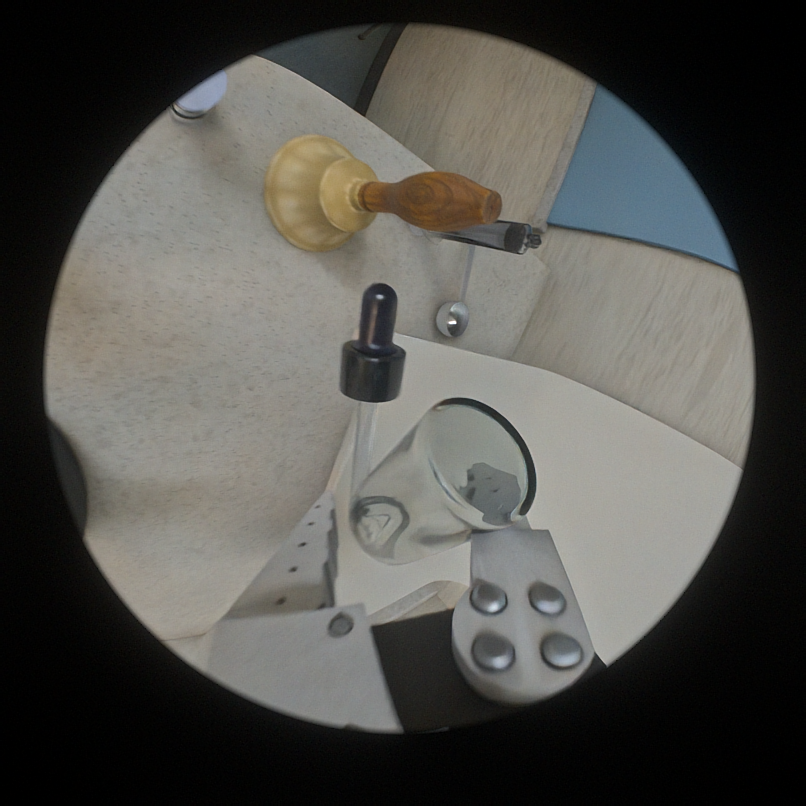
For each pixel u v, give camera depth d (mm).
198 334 213
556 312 465
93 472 200
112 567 236
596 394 391
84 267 151
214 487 275
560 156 447
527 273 433
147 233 167
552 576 52
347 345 103
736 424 292
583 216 428
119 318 177
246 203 195
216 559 314
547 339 473
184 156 160
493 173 560
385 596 391
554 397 398
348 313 283
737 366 295
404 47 799
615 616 346
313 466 343
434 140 680
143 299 182
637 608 328
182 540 277
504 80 546
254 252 212
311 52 789
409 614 521
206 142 164
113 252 159
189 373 220
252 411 267
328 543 85
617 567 357
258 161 187
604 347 413
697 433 325
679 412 342
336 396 319
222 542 309
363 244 262
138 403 205
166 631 310
